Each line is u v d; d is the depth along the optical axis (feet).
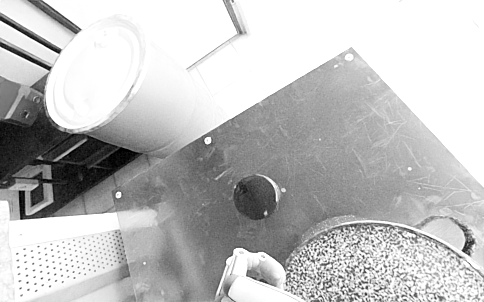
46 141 3.165
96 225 1.617
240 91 4.515
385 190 1.184
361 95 1.358
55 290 1.193
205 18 4.173
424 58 3.605
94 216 1.644
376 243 0.769
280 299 0.345
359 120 1.322
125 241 1.588
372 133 1.281
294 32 4.507
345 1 4.341
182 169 1.603
